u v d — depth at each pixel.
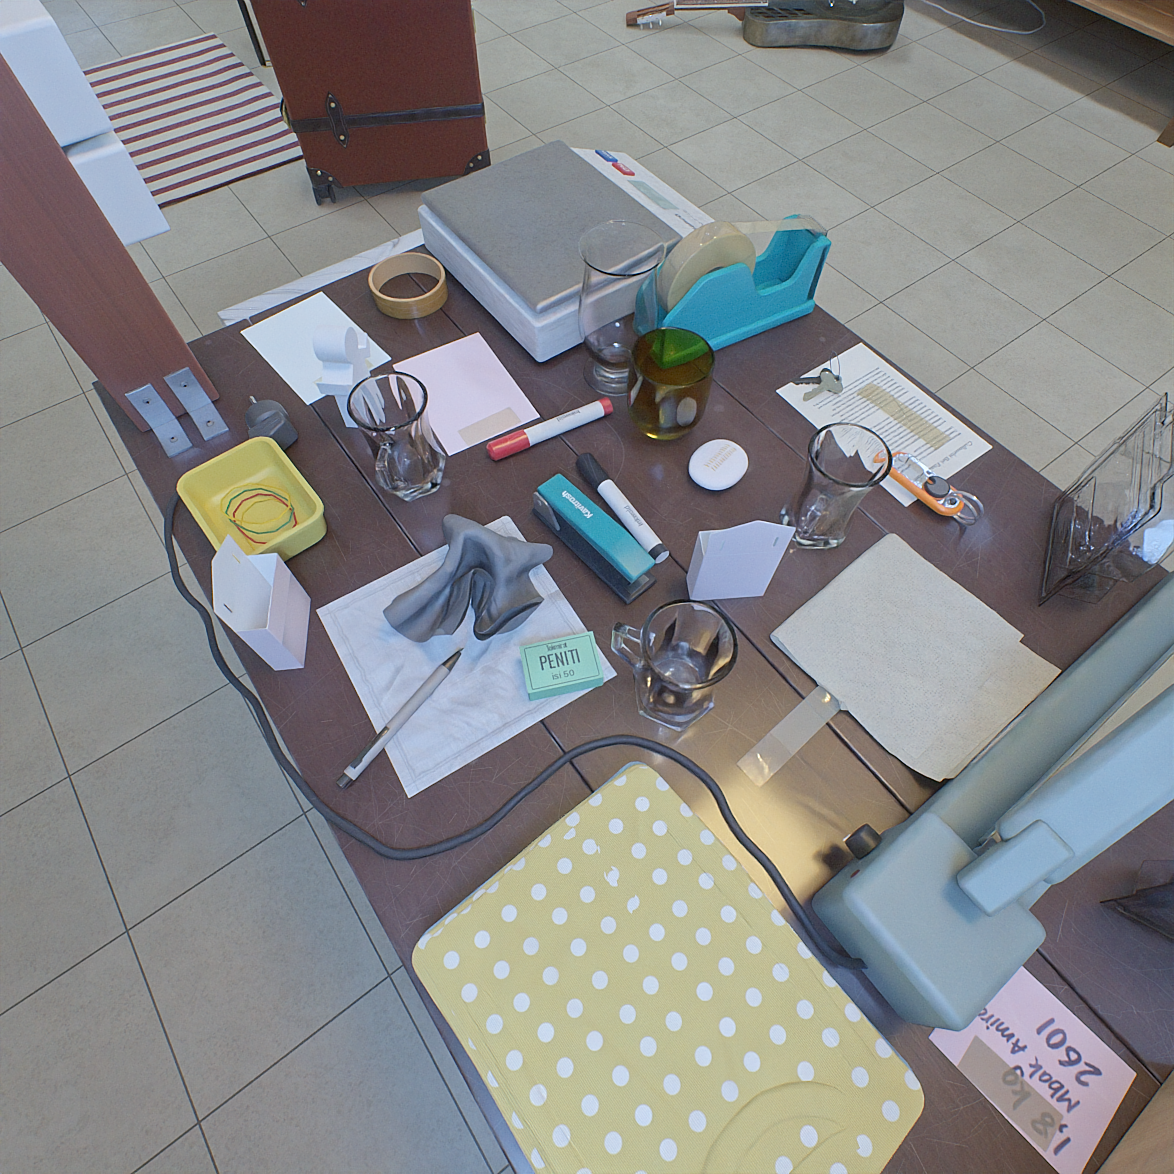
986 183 2.144
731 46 2.553
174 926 1.108
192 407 0.697
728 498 0.657
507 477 0.667
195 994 1.063
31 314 1.803
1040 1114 0.426
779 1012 0.424
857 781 0.527
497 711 0.550
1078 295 1.890
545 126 2.273
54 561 1.438
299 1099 1.000
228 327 0.764
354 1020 1.048
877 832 0.509
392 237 1.978
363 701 0.553
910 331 1.811
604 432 0.696
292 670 0.567
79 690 1.301
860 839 0.460
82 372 1.703
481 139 1.955
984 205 2.088
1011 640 0.575
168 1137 0.977
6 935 1.099
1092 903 0.487
